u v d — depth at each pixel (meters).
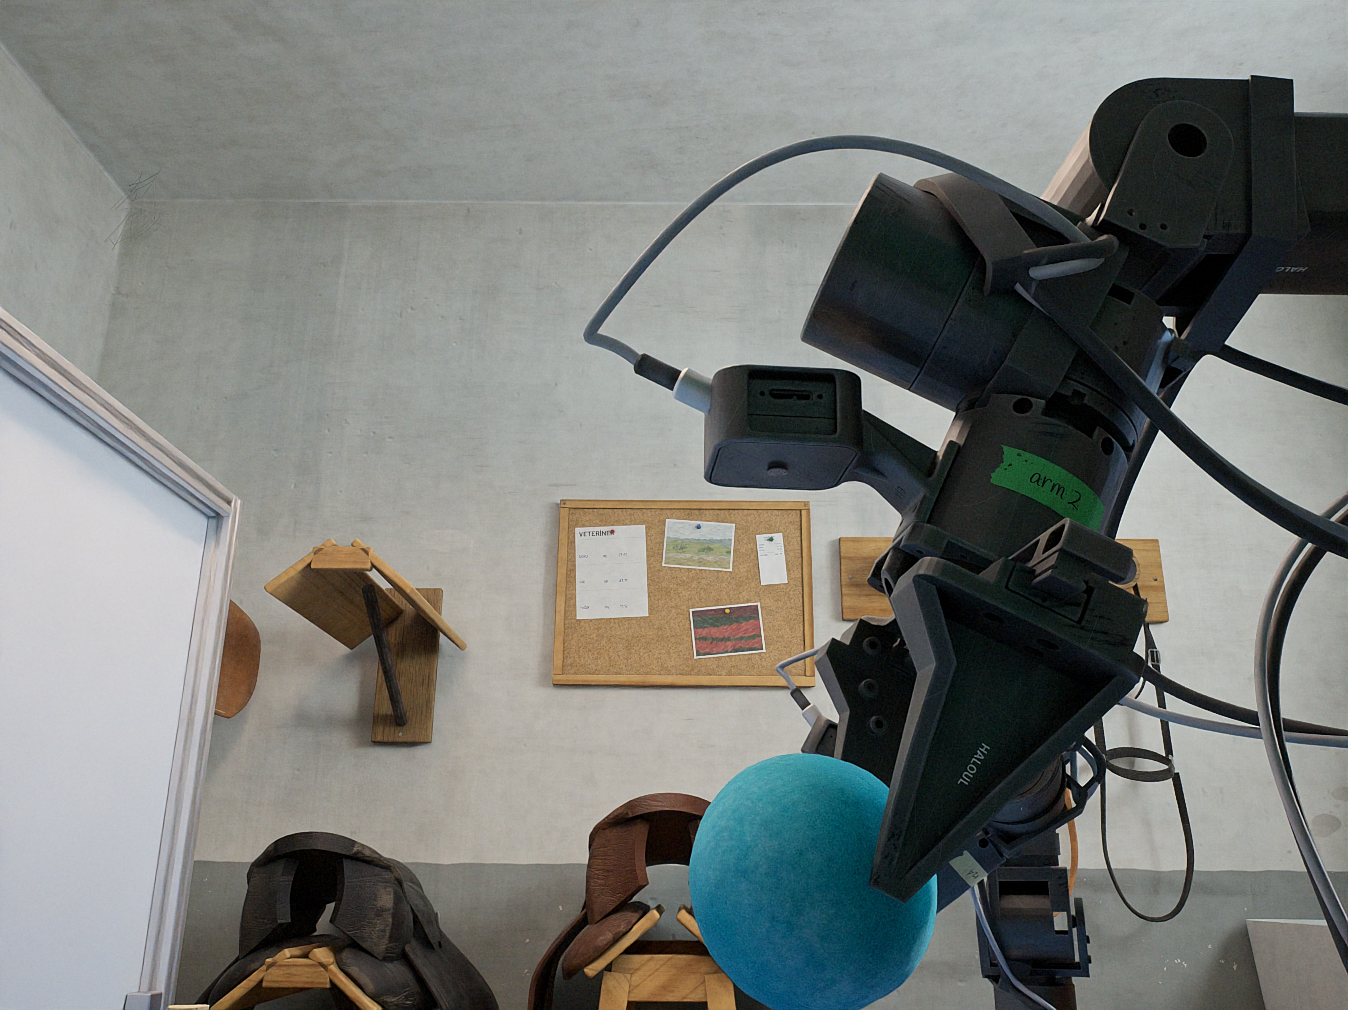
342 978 1.681
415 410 2.541
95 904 1.181
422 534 2.449
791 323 2.607
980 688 0.301
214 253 2.671
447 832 2.254
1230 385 2.550
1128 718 2.316
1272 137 0.376
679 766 2.292
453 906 2.209
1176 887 2.213
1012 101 2.345
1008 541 0.331
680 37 2.176
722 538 2.426
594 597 2.387
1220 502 2.463
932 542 0.329
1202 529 2.444
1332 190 0.379
